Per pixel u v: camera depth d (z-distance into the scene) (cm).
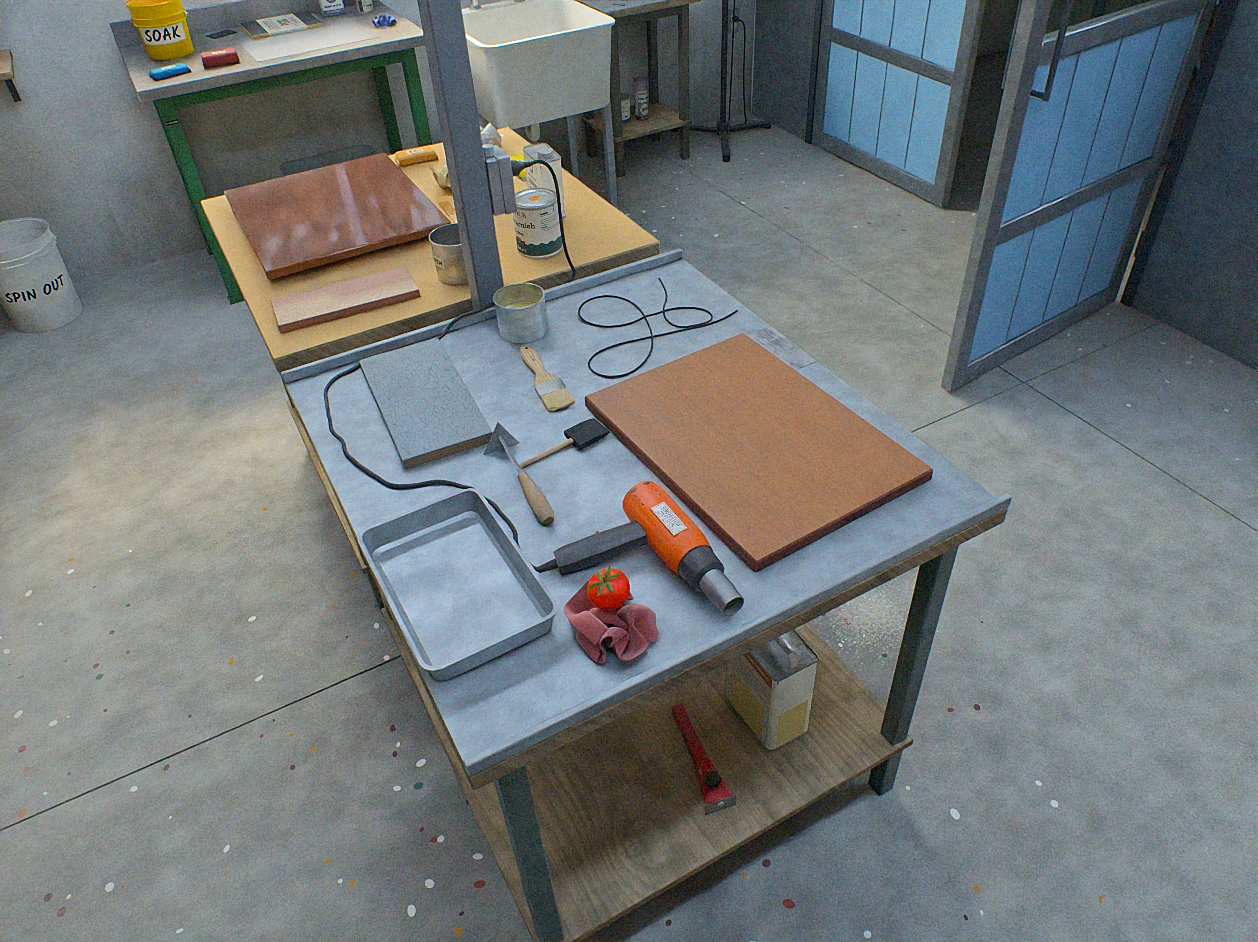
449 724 115.3
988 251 272.1
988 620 232.2
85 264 390.4
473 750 112.3
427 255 212.3
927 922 176.7
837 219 406.6
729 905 180.9
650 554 136.4
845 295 356.6
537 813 176.2
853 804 196.0
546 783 180.9
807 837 190.8
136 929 181.8
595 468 151.9
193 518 274.3
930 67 385.0
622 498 146.0
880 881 183.1
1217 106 288.7
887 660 224.2
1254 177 286.4
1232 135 287.8
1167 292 326.9
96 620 244.9
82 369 339.8
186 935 180.5
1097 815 191.5
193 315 366.5
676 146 478.5
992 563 246.9
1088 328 332.0
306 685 225.8
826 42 435.2
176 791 205.0
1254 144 282.9
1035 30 230.6
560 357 177.5
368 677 226.9
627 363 175.0
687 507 143.8
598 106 374.2
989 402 301.0
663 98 484.9
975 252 271.8
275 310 192.3
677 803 176.5
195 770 208.9
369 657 231.7
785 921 178.0
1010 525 257.6
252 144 397.0
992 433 288.8
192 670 230.8
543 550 137.9
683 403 160.4
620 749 186.1
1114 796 194.6
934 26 376.9
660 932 177.5
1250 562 243.1
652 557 135.9
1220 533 251.7
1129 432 286.3
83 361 344.0
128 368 338.9
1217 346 317.4
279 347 184.7
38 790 206.4
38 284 350.6
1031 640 226.9
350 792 203.1
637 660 121.7
